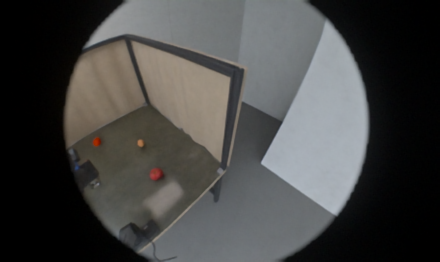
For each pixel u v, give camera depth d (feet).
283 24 4.943
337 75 2.335
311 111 3.092
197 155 2.959
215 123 2.202
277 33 5.301
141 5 2.918
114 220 1.916
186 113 2.837
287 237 3.602
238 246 3.486
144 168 2.678
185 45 4.578
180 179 2.558
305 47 4.852
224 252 3.366
